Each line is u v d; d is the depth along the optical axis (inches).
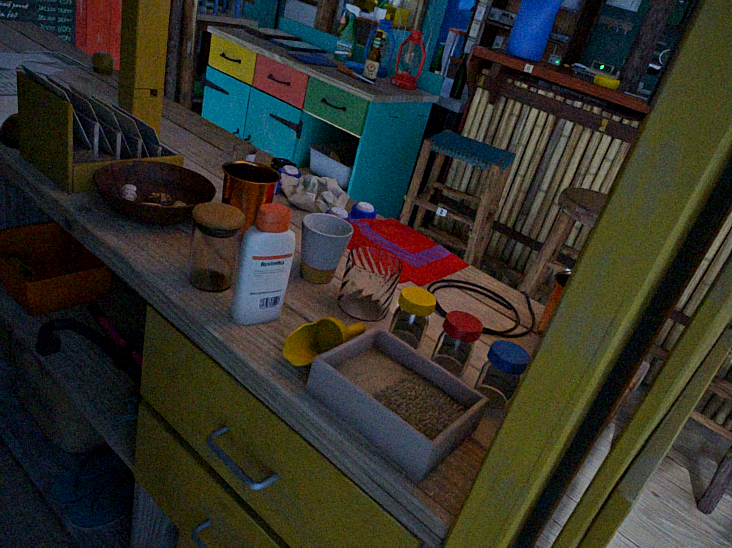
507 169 102.34
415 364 28.23
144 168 40.03
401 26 232.03
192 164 47.61
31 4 128.90
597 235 15.52
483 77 110.20
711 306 14.36
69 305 53.42
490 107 111.25
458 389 26.99
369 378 27.12
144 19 44.34
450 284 39.43
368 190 108.99
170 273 32.60
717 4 12.73
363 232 43.28
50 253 59.54
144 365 34.63
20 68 58.81
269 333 29.94
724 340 29.32
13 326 49.69
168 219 35.60
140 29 44.48
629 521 75.31
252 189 35.57
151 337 33.31
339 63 115.24
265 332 29.93
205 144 52.58
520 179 111.00
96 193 38.93
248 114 115.82
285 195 46.66
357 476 24.52
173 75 164.01
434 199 125.23
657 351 97.83
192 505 34.87
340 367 27.34
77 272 51.98
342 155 119.02
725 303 14.16
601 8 173.91
